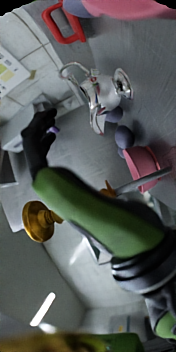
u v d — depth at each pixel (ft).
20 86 1.051
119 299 7.092
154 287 0.208
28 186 2.223
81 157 2.020
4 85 0.900
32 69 0.902
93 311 7.149
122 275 0.248
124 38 0.332
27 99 1.318
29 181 2.213
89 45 0.782
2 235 5.111
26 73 0.909
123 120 1.374
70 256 7.422
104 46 0.568
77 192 0.272
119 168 1.932
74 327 5.195
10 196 2.323
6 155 2.084
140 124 0.890
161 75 0.334
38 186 0.284
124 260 0.260
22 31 0.388
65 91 1.494
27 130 0.342
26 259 5.795
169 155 0.643
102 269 7.123
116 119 1.141
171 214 6.250
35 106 1.473
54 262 7.682
